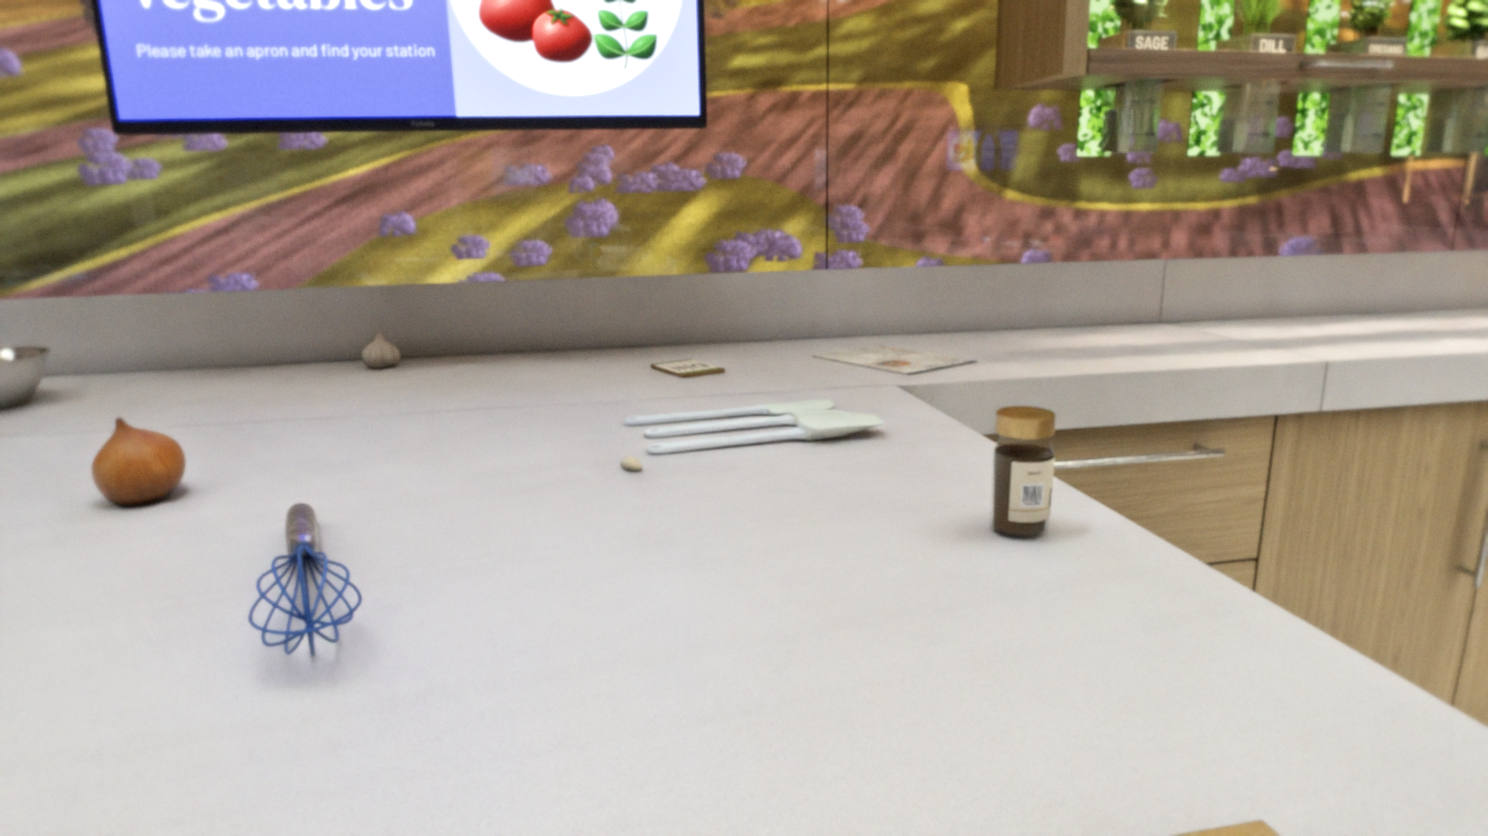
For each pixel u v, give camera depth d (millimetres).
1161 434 1382
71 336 1429
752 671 521
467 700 496
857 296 1656
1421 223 1849
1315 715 466
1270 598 1497
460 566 674
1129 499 1399
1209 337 1605
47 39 1330
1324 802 400
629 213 1550
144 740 461
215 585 647
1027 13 1481
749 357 1484
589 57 1228
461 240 1509
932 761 436
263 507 808
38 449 1009
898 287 1667
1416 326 1694
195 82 1147
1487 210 1871
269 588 574
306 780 429
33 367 1214
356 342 1513
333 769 437
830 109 1571
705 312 1611
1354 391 1413
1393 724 457
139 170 1395
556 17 1208
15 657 547
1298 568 1493
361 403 1206
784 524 748
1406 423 1465
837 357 1458
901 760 438
